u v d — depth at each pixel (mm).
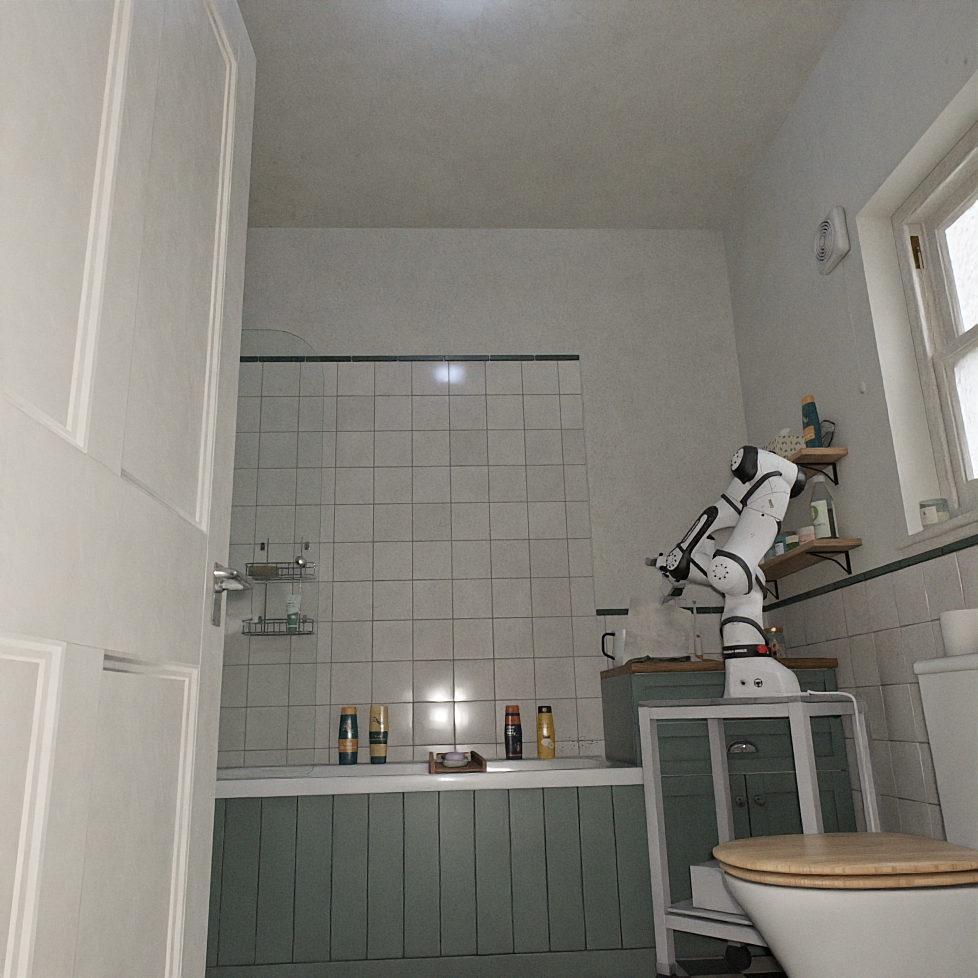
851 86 2544
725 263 3662
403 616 3174
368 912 2271
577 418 3424
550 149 3152
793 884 1444
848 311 2581
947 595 2082
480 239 3637
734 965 2340
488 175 3293
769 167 3177
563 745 3074
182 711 1206
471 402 3421
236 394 1477
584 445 3394
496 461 3358
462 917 2278
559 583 3236
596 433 3419
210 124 1405
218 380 1371
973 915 1410
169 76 1211
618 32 2617
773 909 1470
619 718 2817
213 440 1340
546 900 2300
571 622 3199
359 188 3352
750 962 2326
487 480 3335
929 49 2141
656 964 2127
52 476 816
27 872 769
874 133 2414
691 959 2457
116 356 973
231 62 1521
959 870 1428
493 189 3382
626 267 3634
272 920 2254
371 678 3107
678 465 3399
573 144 3127
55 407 853
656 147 3157
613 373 3495
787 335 3034
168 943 1128
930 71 2138
